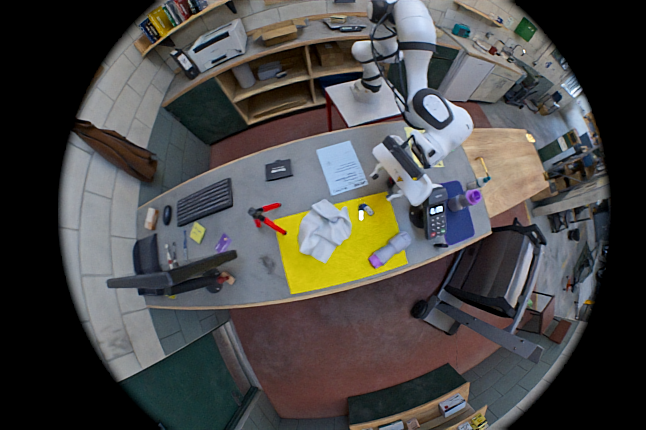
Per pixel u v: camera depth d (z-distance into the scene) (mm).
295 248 621
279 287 598
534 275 570
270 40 873
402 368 1269
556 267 1322
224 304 583
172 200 673
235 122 1541
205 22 641
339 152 689
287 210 650
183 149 1252
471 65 1128
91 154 287
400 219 636
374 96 866
